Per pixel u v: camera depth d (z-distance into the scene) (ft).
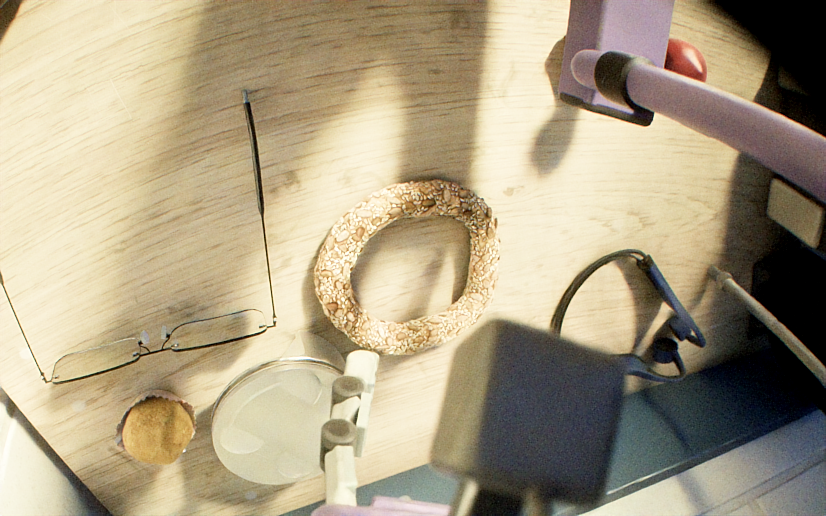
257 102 0.648
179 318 0.937
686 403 1.360
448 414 0.257
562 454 0.221
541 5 0.540
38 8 0.410
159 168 0.698
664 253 1.029
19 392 0.947
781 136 0.235
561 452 0.221
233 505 1.401
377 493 1.438
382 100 0.683
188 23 0.510
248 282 0.917
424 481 1.425
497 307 1.090
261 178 0.701
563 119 0.738
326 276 0.890
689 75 0.463
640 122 0.498
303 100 0.661
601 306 1.140
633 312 1.173
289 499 1.439
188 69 0.574
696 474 1.303
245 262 0.882
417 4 0.541
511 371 0.216
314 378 0.974
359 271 0.953
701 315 1.222
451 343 1.147
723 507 1.239
